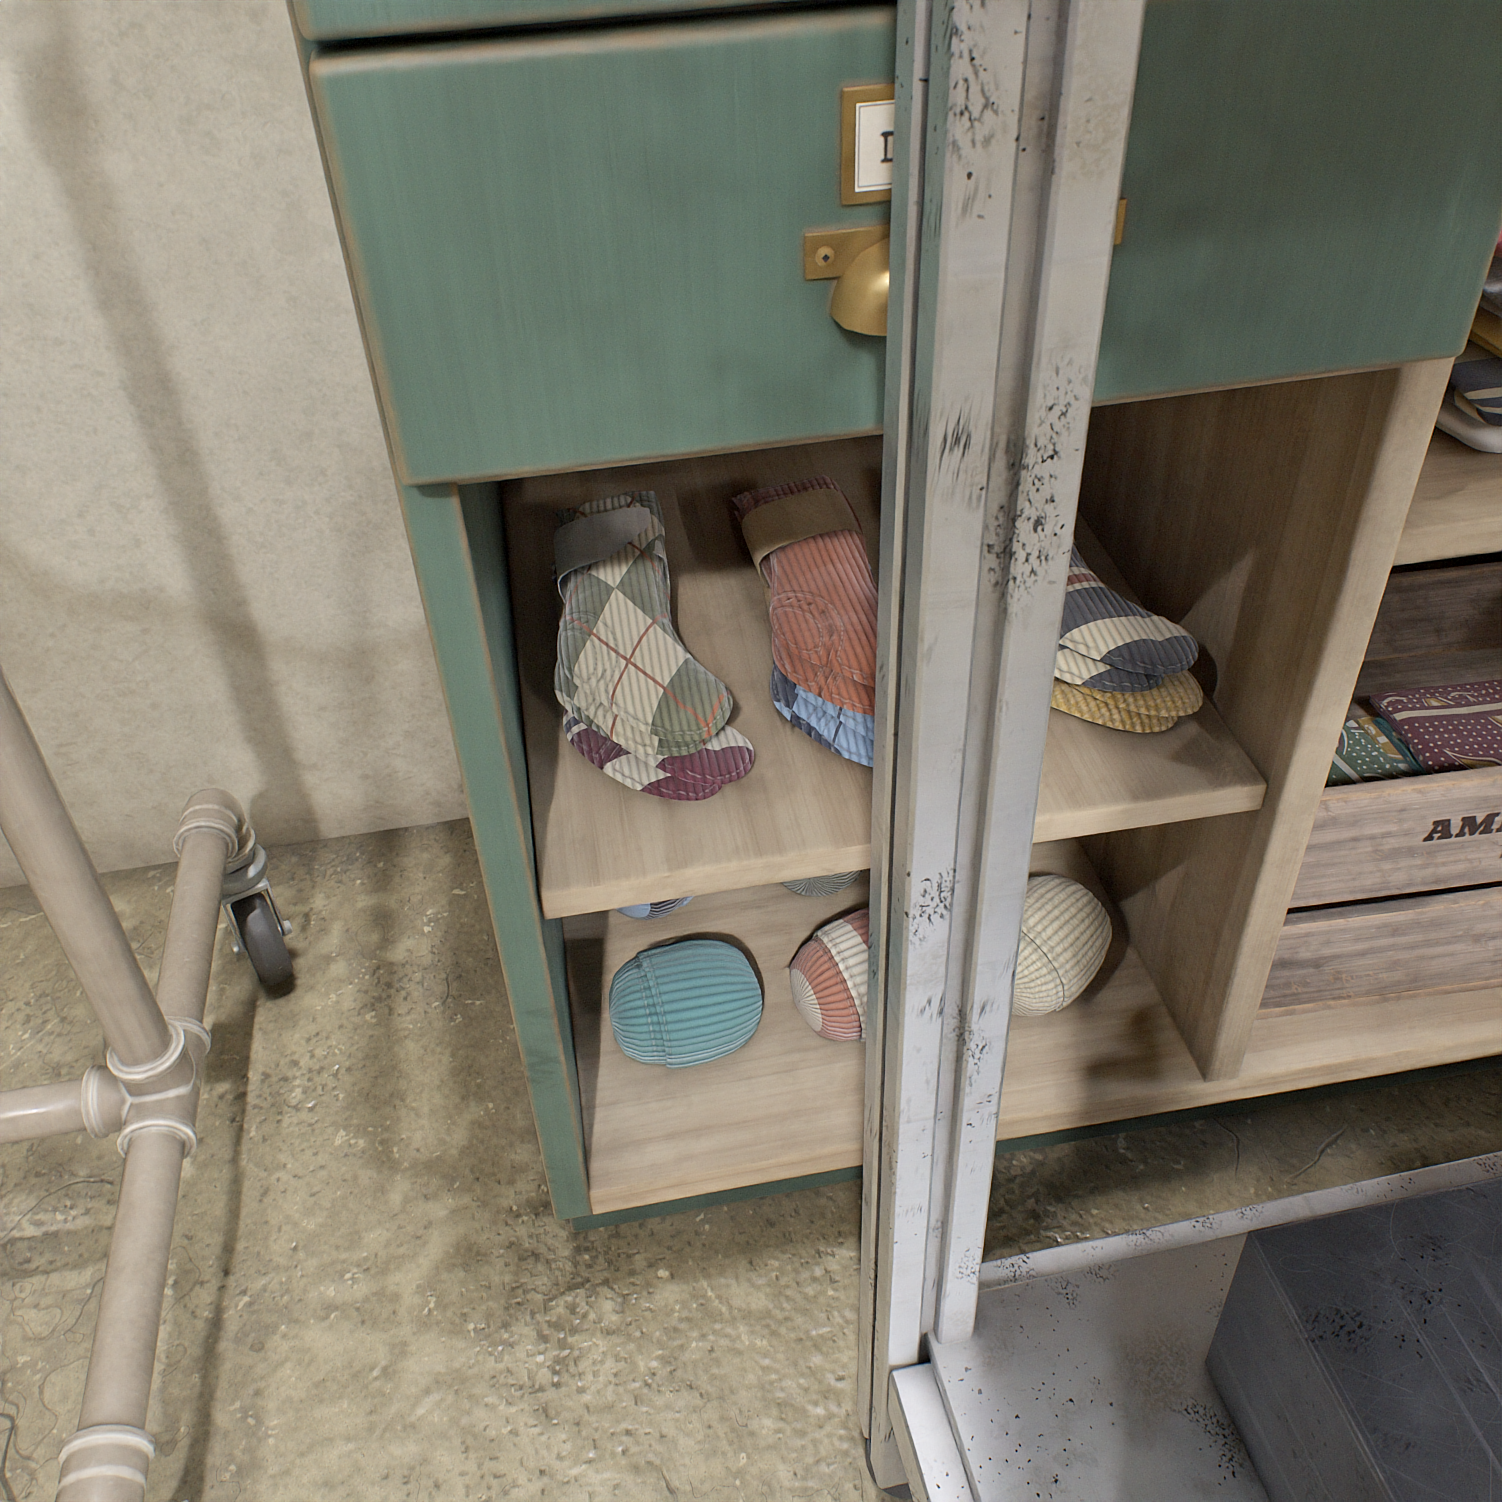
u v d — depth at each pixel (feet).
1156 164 1.426
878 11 1.298
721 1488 2.386
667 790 2.177
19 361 2.722
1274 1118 2.886
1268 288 1.535
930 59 0.979
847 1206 2.765
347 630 3.219
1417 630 3.430
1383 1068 2.667
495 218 1.343
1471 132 1.465
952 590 1.207
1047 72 0.977
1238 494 2.154
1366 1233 1.798
